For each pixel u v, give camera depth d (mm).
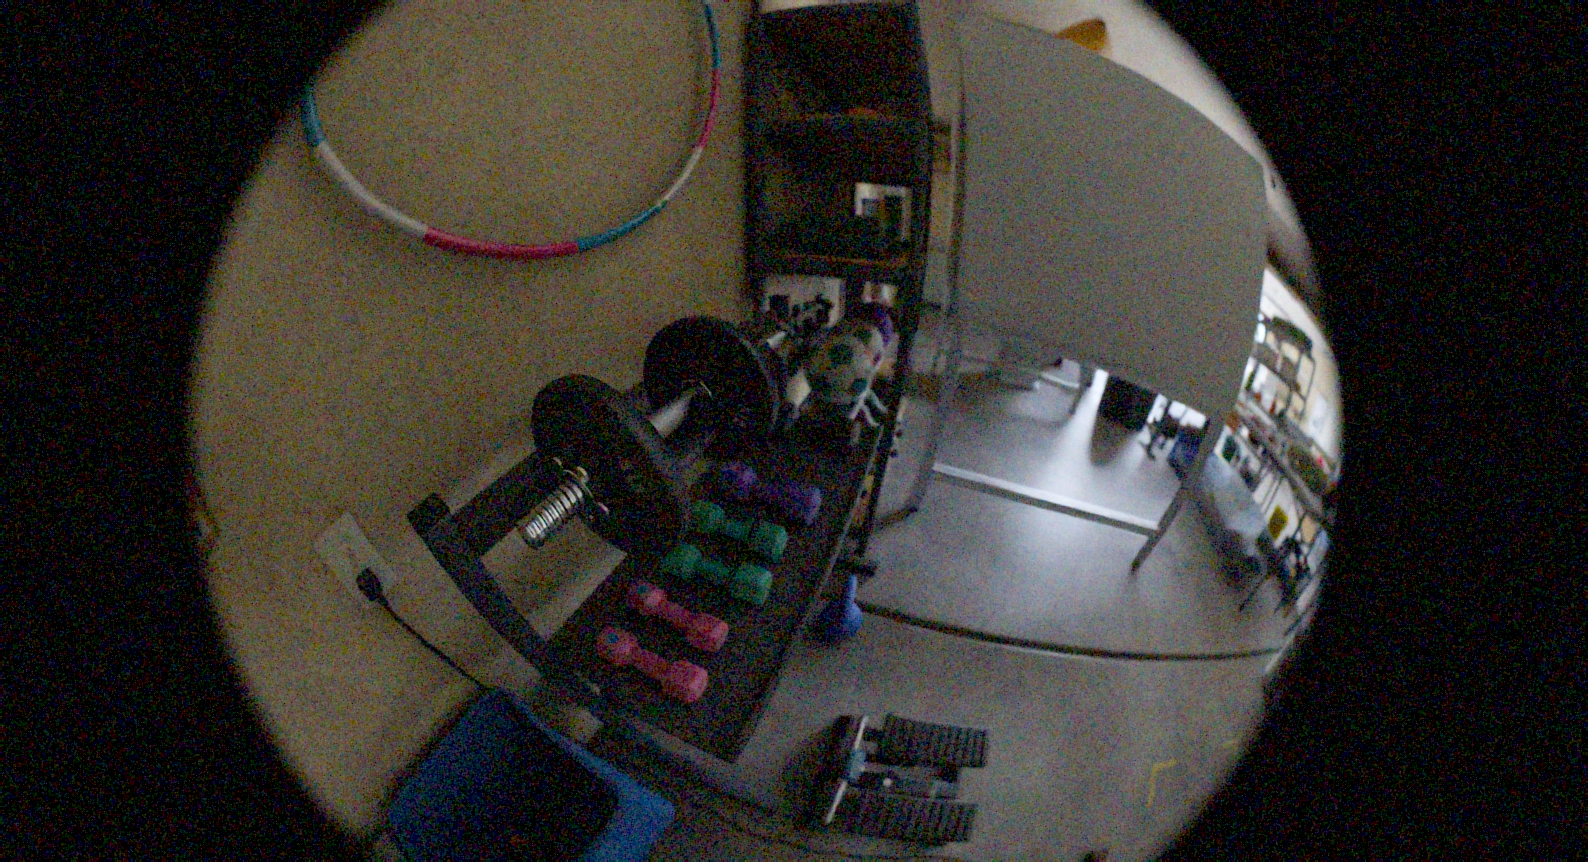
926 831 371
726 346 357
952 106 2554
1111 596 912
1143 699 510
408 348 263
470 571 269
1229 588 615
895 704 787
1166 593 811
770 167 871
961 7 796
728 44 510
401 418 272
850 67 783
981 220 806
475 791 281
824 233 832
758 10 468
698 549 549
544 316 435
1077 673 713
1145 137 342
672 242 632
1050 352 899
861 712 780
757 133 691
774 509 671
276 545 106
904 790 543
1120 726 482
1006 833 369
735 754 305
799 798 584
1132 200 500
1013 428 1982
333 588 178
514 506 317
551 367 471
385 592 249
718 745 326
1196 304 496
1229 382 485
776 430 845
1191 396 627
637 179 495
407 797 148
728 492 662
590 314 512
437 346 299
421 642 279
